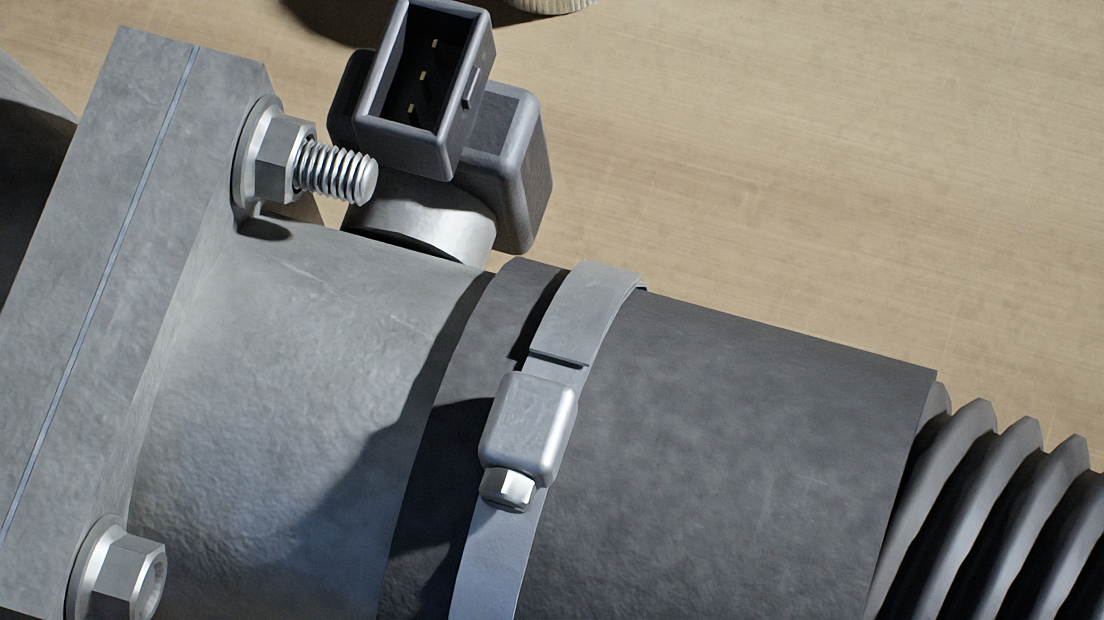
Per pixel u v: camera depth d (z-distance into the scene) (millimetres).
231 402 390
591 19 509
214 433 389
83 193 393
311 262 404
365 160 399
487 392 384
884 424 383
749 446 379
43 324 386
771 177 495
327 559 387
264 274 400
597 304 394
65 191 393
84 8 517
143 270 388
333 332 393
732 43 505
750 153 497
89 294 387
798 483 376
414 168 413
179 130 395
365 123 404
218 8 515
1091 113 495
